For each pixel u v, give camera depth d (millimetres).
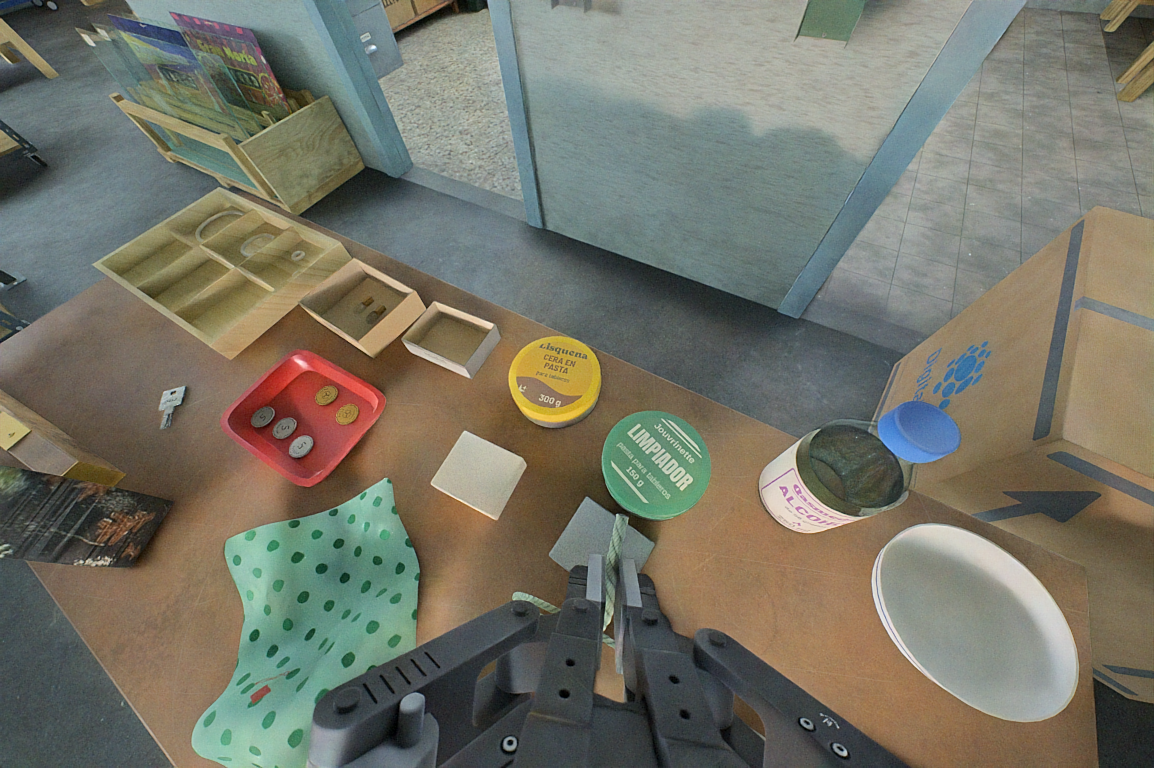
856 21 753
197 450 389
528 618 111
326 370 419
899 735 249
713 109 1034
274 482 366
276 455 370
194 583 324
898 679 264
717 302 1462
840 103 889
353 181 2054
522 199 1878
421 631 296
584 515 312
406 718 78
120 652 301
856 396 1225
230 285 497
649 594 140
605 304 1492
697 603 294
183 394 424
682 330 1404
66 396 436
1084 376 573
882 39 780
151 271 534
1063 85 2112
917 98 811
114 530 293
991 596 277
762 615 288
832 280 1484
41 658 987
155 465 384
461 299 476
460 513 340
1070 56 2274
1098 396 555
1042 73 2192
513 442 372
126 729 901
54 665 977
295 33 1629
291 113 1869
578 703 78
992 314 886
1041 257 835
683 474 312
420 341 443
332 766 72
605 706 85
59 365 460
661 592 299
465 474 336
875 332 1347
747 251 1307
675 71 1012
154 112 1888
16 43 2926
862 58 815
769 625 284
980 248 1523
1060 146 1831
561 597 302
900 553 295
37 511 265
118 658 299
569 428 376
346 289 487
